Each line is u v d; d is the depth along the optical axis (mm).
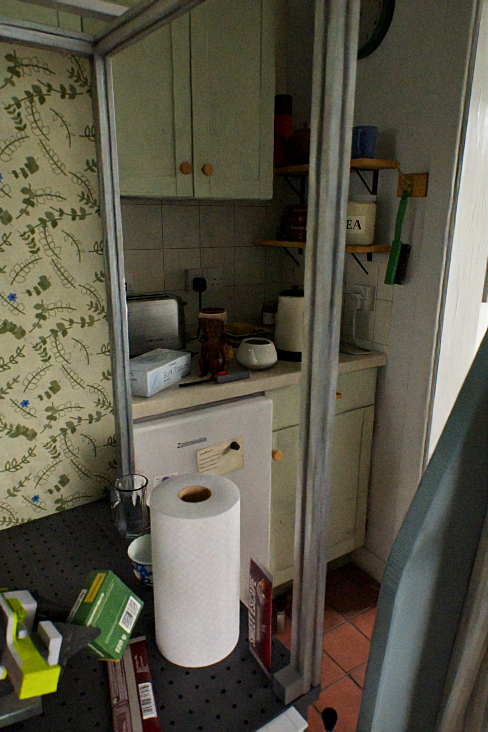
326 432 599
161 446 1359
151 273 1925
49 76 903
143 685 683
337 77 489
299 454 616
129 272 1862
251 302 2207
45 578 900
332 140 503
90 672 720
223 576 705
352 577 2062
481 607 639
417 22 1560
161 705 673
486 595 629
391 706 702
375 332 1864
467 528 662
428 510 602
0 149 885
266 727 649
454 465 594
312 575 642
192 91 1511
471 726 718
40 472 1055
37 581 893
